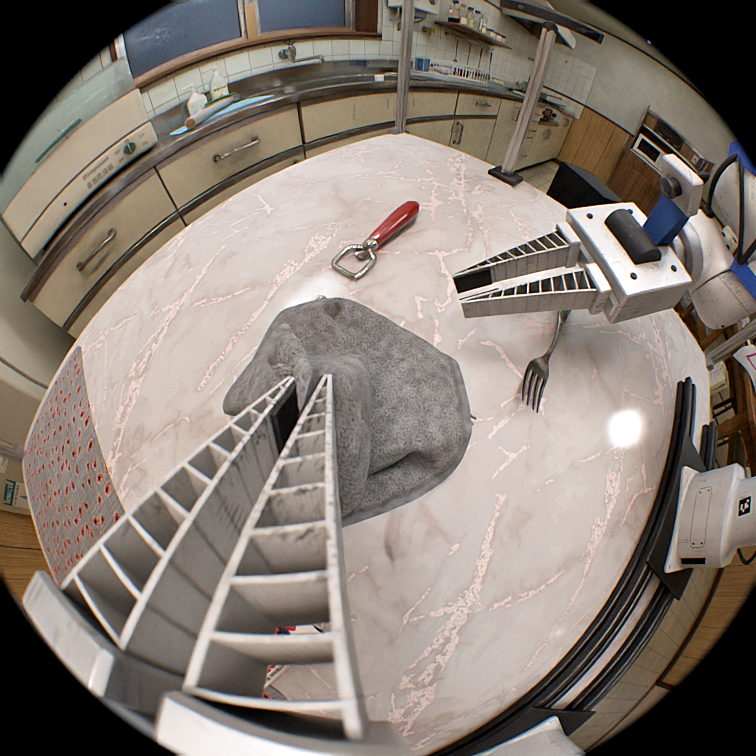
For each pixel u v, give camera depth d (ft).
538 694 0.278
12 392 0.510
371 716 0.315
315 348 0.695
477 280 0.651
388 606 0.505
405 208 0.911
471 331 0.808
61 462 0.534
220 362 0.747
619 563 0.495
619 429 0.686
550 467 0.646
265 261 0.913
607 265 0.436
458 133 3.005
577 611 0.447
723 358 3.925
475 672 0.394
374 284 0.868
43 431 0.564
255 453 0.214
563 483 0.626
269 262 0.911
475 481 0.636
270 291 0.854
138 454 0.614
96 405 0.662
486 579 0.530
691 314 2.335
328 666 0.412
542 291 0.574
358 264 0.904
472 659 0.419
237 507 0.172
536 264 0.593
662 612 0.272
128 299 0.865
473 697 0.340
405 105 1.311
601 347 0.812
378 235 0.887
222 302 0.838
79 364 0.723
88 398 0.669
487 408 0.713
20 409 0.615
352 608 0.500
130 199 1.021
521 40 2.239
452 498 0.620
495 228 1.037
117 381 0.707
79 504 0.488
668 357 0.823
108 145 0.640
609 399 0.729
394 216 0.902
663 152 2.590
